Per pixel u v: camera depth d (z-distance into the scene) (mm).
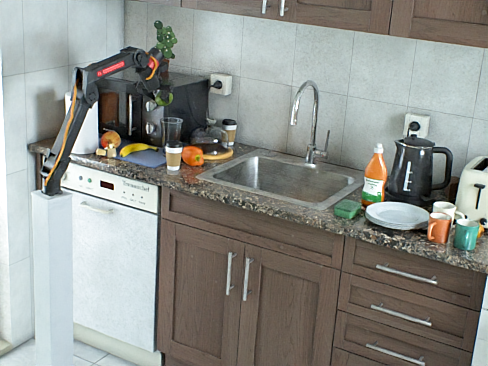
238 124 3388
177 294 3052
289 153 3294
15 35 3018
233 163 3107
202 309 3006
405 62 2937
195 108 3328
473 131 2873
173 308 3079
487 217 2558
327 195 3106
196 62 3417
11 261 3273
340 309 2677
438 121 2931
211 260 2921
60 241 2761
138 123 3213
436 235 2447
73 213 3229
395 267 2538
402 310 2565
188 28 3393
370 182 2715
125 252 3135
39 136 3252
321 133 3193
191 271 2985
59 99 3307
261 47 3233
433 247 2425
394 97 2994
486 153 2870
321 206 2702
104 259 3206
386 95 3009
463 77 2842
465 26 2467
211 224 2868
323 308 2711
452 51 2838
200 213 2891
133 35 3554
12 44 3015
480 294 2405
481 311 2373
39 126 3239
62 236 2762
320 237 2653
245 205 2720
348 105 3100
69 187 3195
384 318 2598
